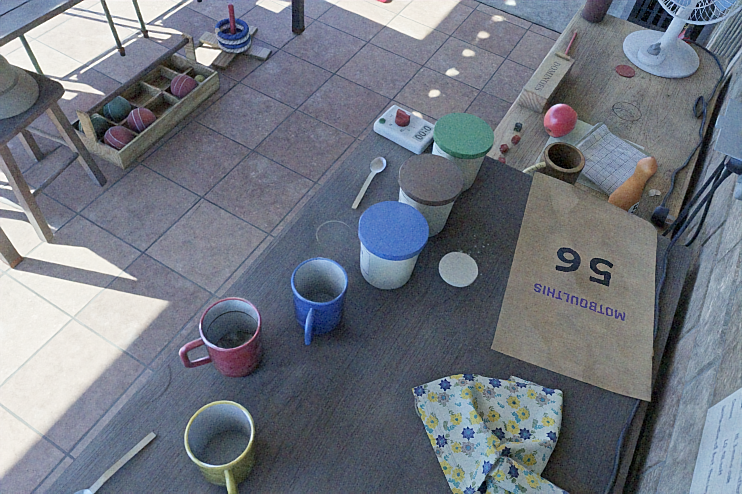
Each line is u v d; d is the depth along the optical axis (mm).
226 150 2307
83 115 2056
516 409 808
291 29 2831
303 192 2210
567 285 947
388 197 1030
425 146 1095
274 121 2431
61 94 1786
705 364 763
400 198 948
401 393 813
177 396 783
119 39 2542
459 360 851
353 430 776
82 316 1824
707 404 705
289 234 962
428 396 811
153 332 1812
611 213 1050
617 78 1554
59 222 2030
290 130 2407
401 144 1103
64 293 1866
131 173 2192
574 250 992
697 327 880
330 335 857
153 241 2017
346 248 955
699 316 888
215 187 2187
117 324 1817
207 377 803
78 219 2045
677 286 967
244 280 901
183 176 2206
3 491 1508
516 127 1381
